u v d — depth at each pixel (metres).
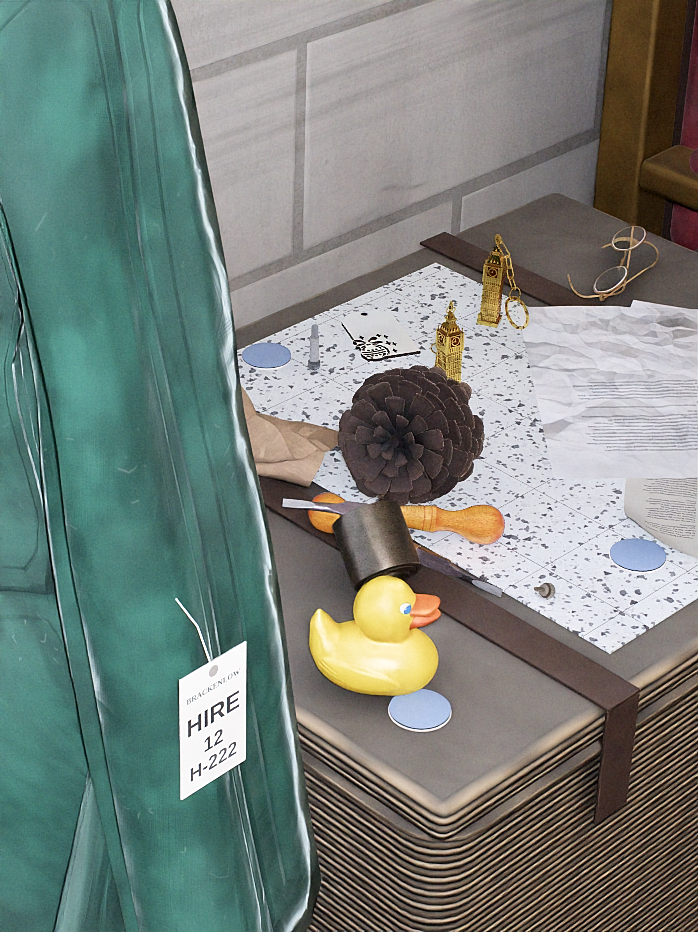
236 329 2.065
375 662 1.586
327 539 1.772
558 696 1.617
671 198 2.259
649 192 2.279
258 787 1.148
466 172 2.327
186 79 0.987
